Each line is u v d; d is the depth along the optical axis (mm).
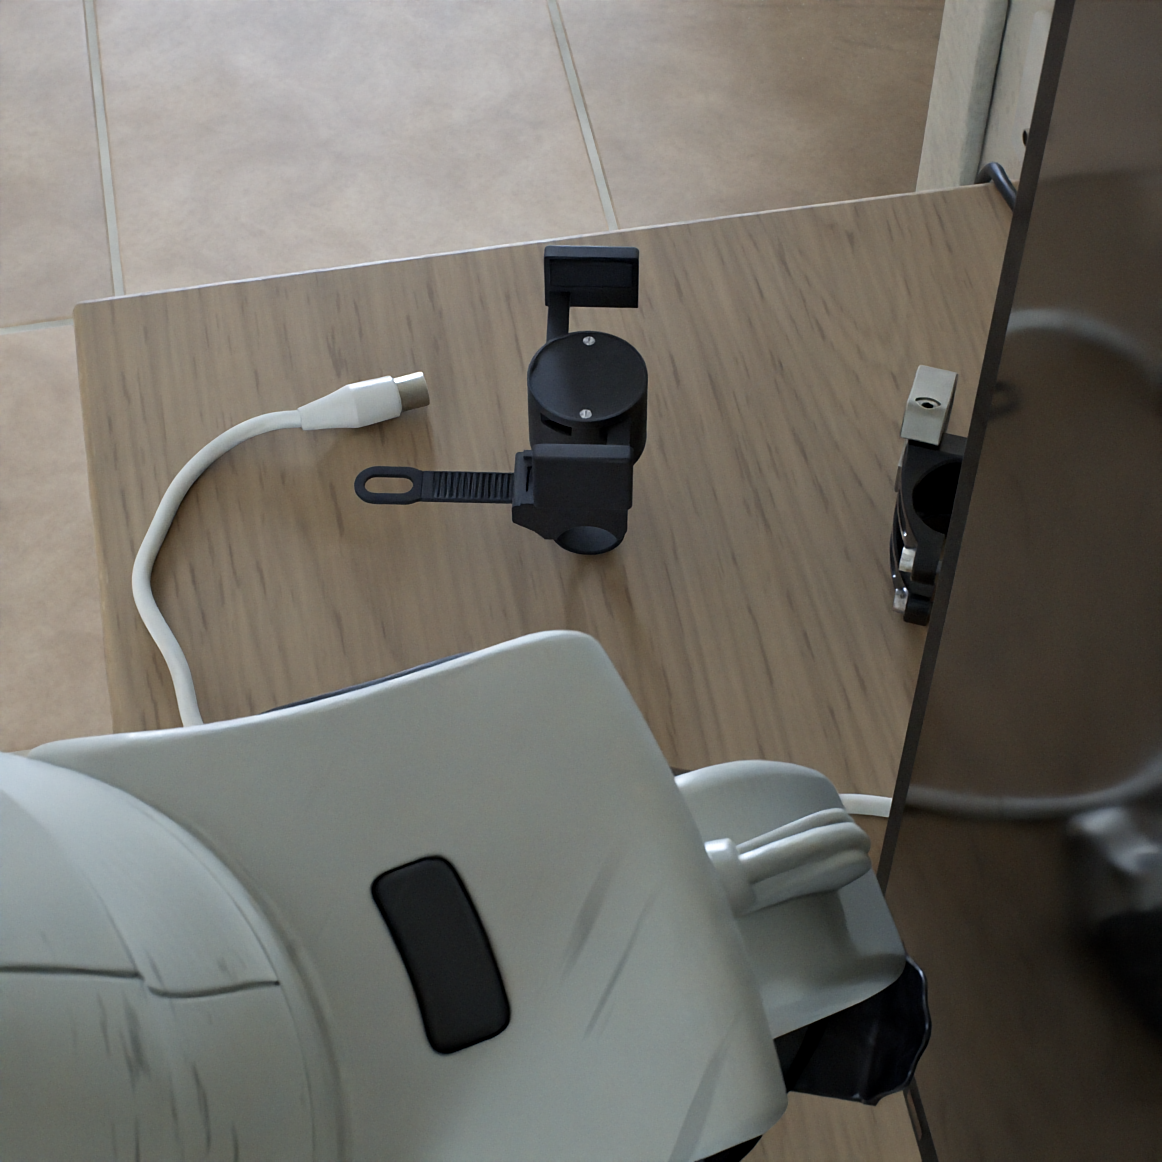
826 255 1009
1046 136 480
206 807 288
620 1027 285
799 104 1806
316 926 285
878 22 1858
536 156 1773
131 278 1704
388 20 1854
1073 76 459
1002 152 1246
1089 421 479
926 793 647
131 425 955
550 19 1857
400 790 290
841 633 902
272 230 1730
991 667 571
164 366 972
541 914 287
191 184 1755
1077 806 521
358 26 1850
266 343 979
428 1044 282
